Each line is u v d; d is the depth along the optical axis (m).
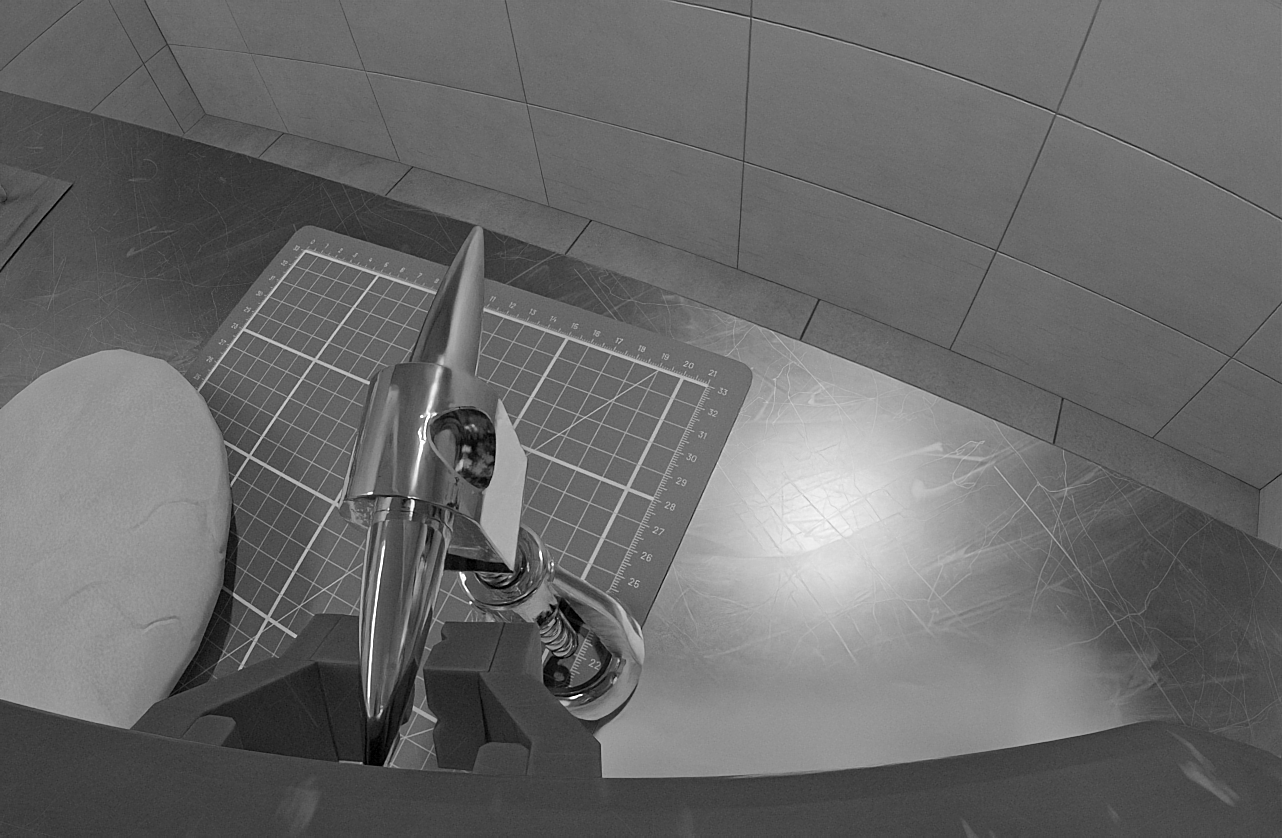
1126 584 0.231
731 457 0.261
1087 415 1.248
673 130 1.194
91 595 0.188
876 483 0.255
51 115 0.432
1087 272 1.012
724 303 1.391
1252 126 0.676
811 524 0.248
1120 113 0.776
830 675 0.222
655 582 0.236
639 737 0.215
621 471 0.256
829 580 0.238
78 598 0.186
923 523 0.246
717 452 0.259
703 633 0.231
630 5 1.004
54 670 0.177
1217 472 1.177
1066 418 1.246
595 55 1.121
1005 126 0.888
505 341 0.285
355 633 0.099
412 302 0.298
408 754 0.209
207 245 0.330
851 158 1.071
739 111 1.095
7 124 0.441
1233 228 0.802
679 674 0.224
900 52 0.876
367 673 0.084
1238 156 0.719
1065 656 0.220
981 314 1.207
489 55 1.218
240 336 0.294
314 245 0.319
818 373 0.278
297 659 0.090
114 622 0.188
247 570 0.240
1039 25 0.742
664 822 0.054
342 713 0.093
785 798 0.057
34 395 0.231
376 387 0.098
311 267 0.312
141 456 0.215
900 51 0.874
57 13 1.246
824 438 0.264
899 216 1.122
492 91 1.299
